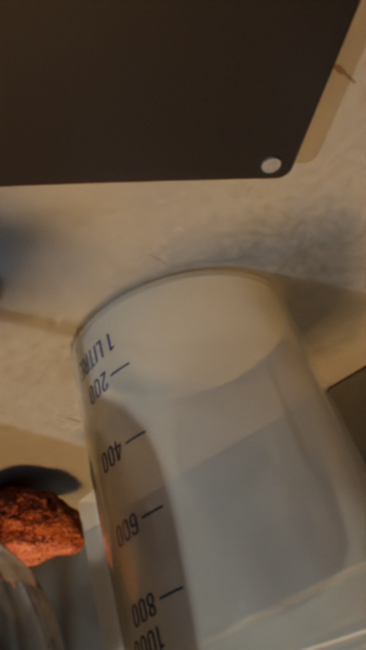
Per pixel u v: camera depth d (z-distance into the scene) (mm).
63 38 232
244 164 291
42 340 370
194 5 235
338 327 424
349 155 326
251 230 347
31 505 445
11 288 337
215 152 283
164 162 280
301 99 273
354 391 462
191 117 268
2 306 345
